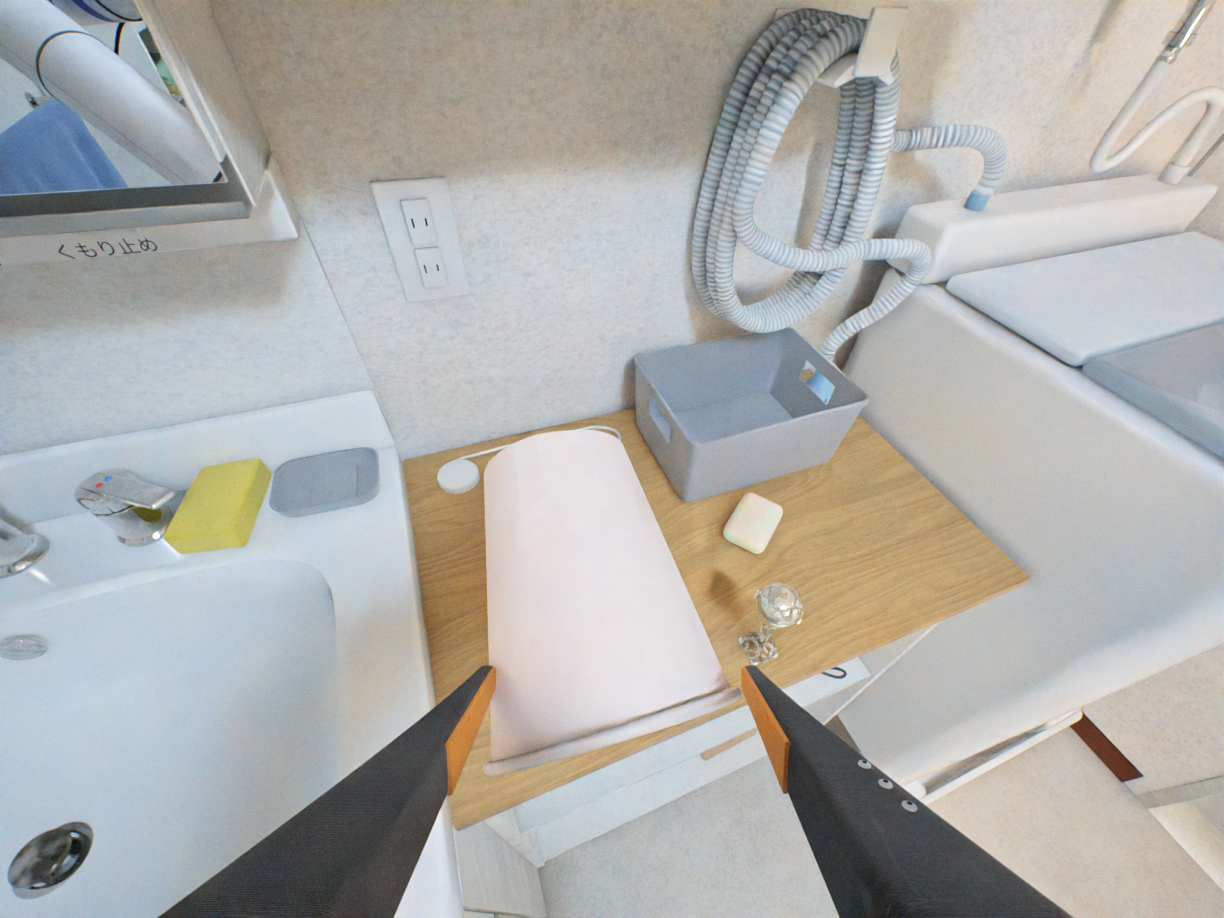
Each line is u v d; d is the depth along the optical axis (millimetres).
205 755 540
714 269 598
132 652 556
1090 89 693
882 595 578
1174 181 752
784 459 663
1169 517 478
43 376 472
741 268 685
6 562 501
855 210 567
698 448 567
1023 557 620
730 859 1050
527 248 558
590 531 165
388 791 98
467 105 449
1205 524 456
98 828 495
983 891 77
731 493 674
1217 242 755
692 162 559
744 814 1104
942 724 818
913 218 654
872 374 769
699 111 524
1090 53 653
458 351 615
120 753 538
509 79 447
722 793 1129
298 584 561
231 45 373
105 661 550
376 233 493
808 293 644
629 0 439
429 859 367
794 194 635
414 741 116
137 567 517
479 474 676
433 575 570
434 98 437
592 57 458
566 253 578
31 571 509
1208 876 1071
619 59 467
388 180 463
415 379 620
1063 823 1122
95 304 448
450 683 491
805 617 555
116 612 519
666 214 590
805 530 637
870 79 466
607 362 714
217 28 358
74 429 514
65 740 541
